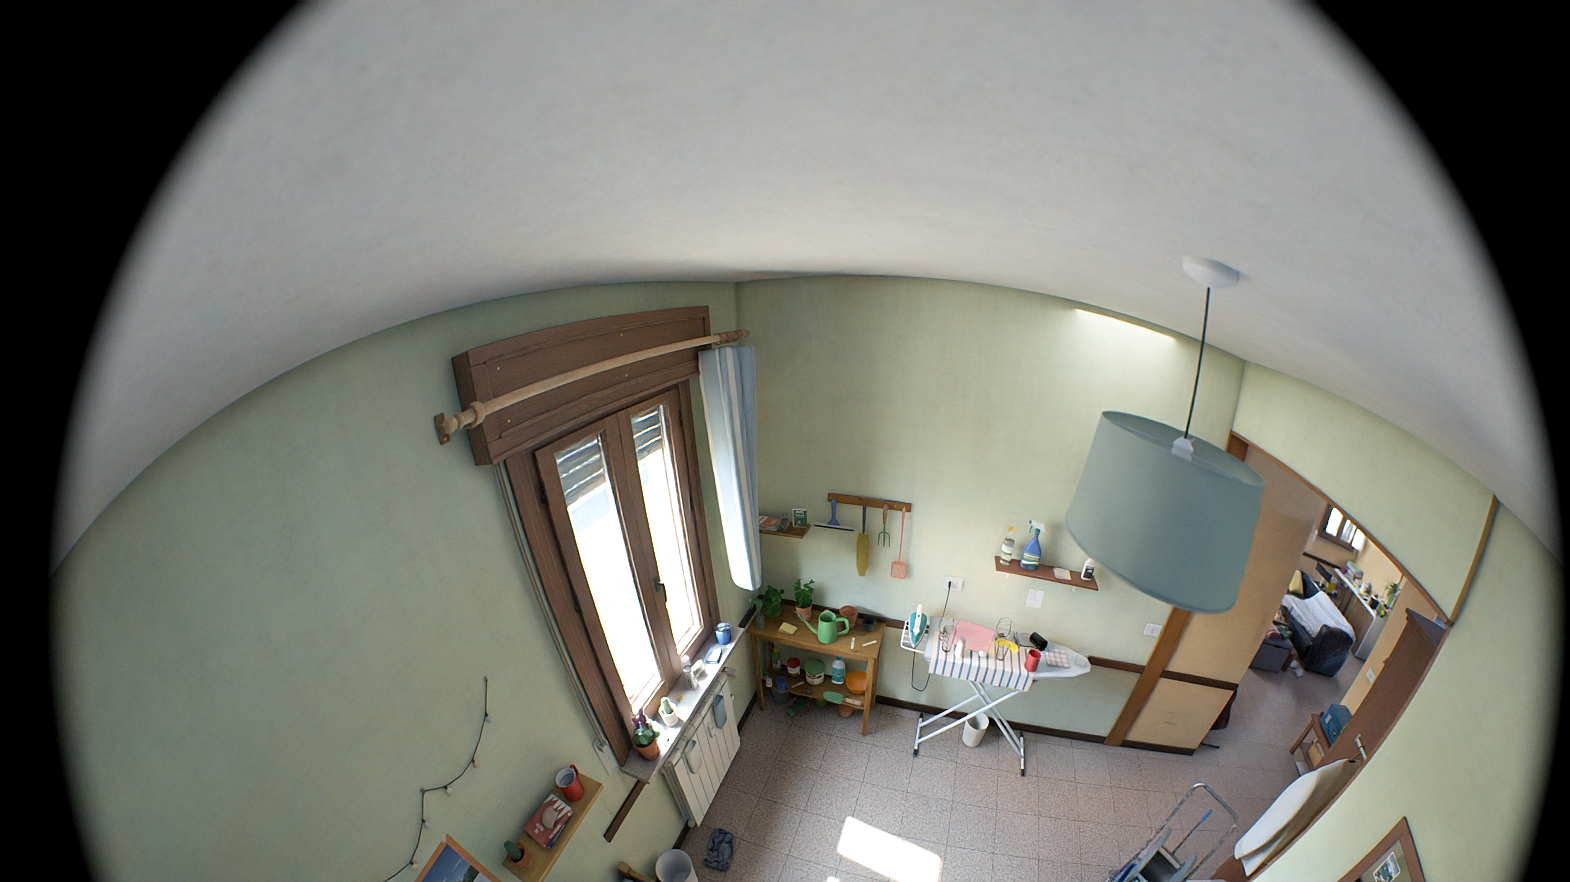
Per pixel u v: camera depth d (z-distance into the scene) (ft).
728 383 5.735
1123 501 1.788
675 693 7.118
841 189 1.540
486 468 3.223
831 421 7.591
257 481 1.160
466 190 0.701
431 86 0.212
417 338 2.156
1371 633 8.726
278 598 1.459
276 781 1.360
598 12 0.235
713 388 5.776
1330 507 10.820
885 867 7.627
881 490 8.018
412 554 2.626
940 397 6.731
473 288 2.024
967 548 8.053
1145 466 1.631
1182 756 8.566
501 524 3.528
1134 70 0.259
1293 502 4.731
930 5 0.280
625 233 1.947
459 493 2.992
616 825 5.858
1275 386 3.460
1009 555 7.489
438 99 0.259
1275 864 2.789
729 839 8.057
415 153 0.379
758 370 7.449
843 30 0.387
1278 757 7.600
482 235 1.150
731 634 8.292
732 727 8.896
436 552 2.864
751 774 9.436
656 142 0.852
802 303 6.532
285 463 1.361
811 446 7.980
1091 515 2.023
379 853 2.239
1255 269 0.871
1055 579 7.249
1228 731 8.810
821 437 7.821
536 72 0.336
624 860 6.182
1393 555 1.533
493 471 3.309
